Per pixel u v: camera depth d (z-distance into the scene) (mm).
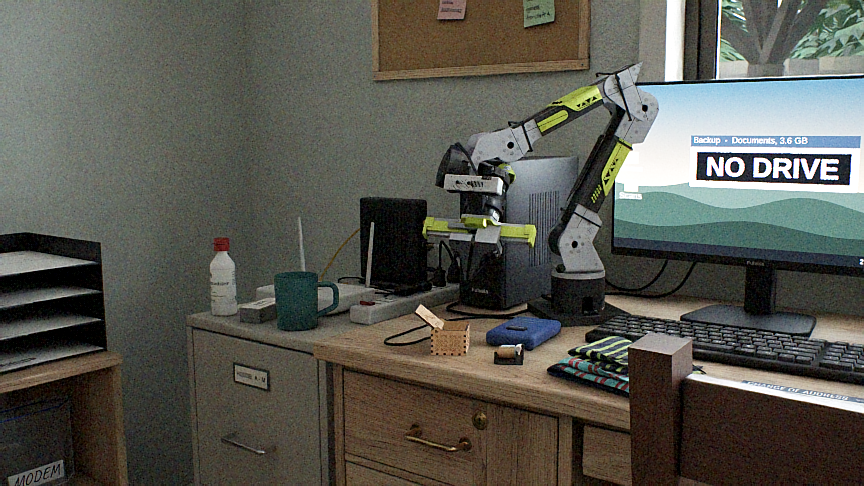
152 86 2139
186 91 2224
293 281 1450
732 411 562
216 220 2340
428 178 2025
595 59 1725
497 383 1095
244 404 1517
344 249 2223
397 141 2071
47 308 1733
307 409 1415
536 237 1580
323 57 2191
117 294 2105
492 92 1886
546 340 1279
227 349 1529
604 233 1758
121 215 2097
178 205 2233
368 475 1303
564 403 1036
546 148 1819
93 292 1612
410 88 2027
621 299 1608
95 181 2031
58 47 1927
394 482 1271
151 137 2149
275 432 1473
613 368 1054
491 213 1348
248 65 2372
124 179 2095
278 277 1501
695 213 1443
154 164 2163
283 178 2336
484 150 1354
